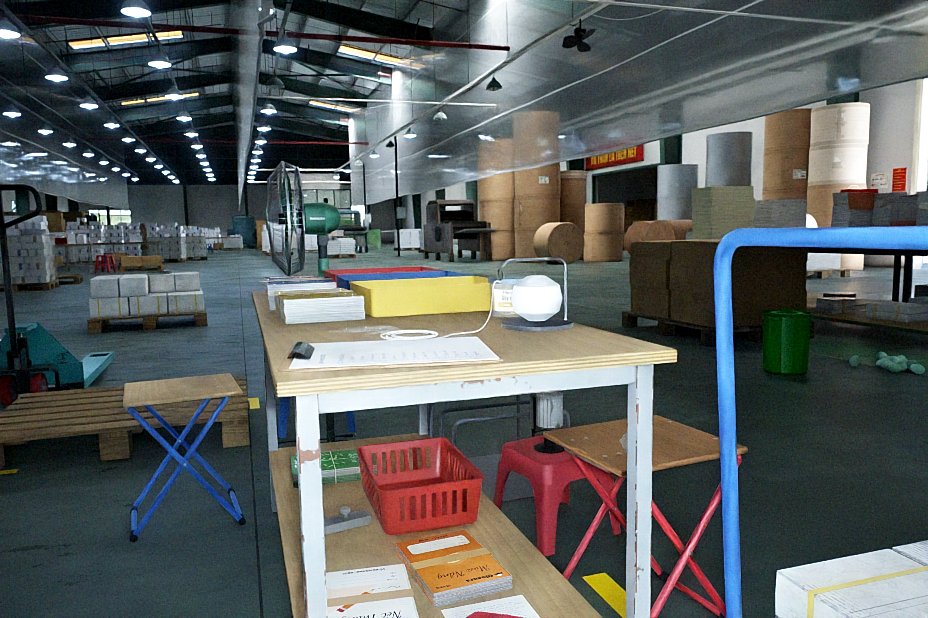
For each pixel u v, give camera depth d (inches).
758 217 298.70
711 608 66.76
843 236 35.00
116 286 273.38
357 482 80.06
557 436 65.78
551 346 44.38
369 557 61.63
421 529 66.57
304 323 57.99
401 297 61.16
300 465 37.16
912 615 40.60
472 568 56.91
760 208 297.20
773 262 216.45
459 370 38.27
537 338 47.69
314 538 37.81
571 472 81.07
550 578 57.29
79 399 136.42
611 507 69.82
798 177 557.22
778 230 39.39
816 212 532.87
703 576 62.23
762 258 215.30
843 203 221.20
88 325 267.61
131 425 116.98
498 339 47.60
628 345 44.17
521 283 52.52
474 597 54.54
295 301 57.86
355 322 57.96
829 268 463.11
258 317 63.63
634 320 255.44
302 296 60.43
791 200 294.78
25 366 153.13
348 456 84.01
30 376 161.39
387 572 55.68
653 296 243.63
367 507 72.77
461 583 54.54
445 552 59.83
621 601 69.37
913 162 518.48
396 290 60.90
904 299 253.20
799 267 219.05
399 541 64.67
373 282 70.07
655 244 241.06
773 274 216.72
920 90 510.09
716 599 63.19
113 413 125.42
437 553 59.67
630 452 44.18
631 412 43.79
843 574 45.47
